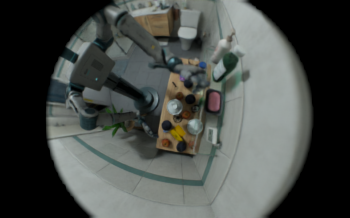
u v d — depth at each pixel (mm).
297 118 58
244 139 210
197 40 1397
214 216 165
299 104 54
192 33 1021
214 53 301
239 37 225
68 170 134
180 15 877
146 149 743
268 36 88
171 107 551
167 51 232
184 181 397
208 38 832
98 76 329
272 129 117
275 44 78
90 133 612
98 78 336
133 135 1060
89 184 159
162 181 367
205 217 165
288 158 61
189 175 464
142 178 349
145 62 1465
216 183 262
